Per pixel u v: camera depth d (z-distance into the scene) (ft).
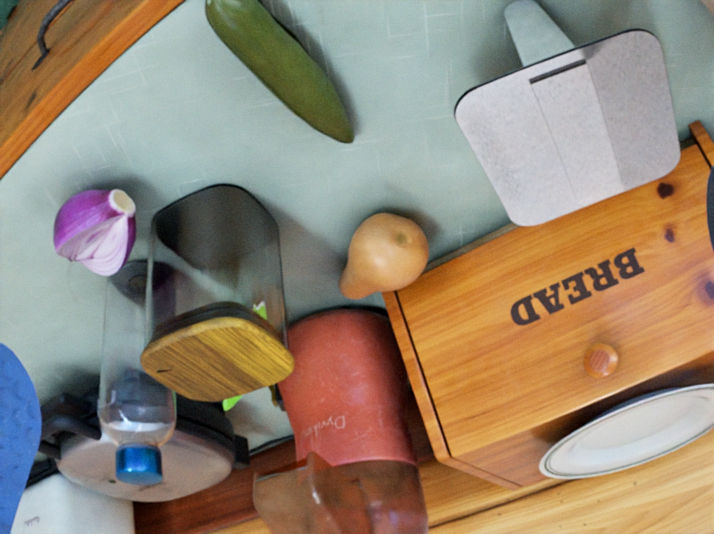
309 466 2.029
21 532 2.829
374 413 2.085
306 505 3.057
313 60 1.331
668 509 2.202
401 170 1.744
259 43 1.167
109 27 1.201
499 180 1.432
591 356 1.696
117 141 1.445
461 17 1.337
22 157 1.393
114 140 1.440
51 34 1.783
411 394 2.907
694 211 1.688
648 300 1.724
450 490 2.706
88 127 1.382
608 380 1.750
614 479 2.360
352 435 2.022
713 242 0.288
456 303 1.983
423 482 2.786
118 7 1.239
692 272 1.675
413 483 2.809
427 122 1.607
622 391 1.740
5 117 1.657
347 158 1.670
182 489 2.595
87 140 1.415
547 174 1.438
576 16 1.365
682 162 1.716
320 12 1.267
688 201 1.698
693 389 1.679
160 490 2.568
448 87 1.516
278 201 1.760
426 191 1.834
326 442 2.027
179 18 1.197
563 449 1.890
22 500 2.912
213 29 1.134
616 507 2.314
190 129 1.474
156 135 1.463
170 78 1.329
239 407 2.791
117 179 1.553
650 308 1.719
